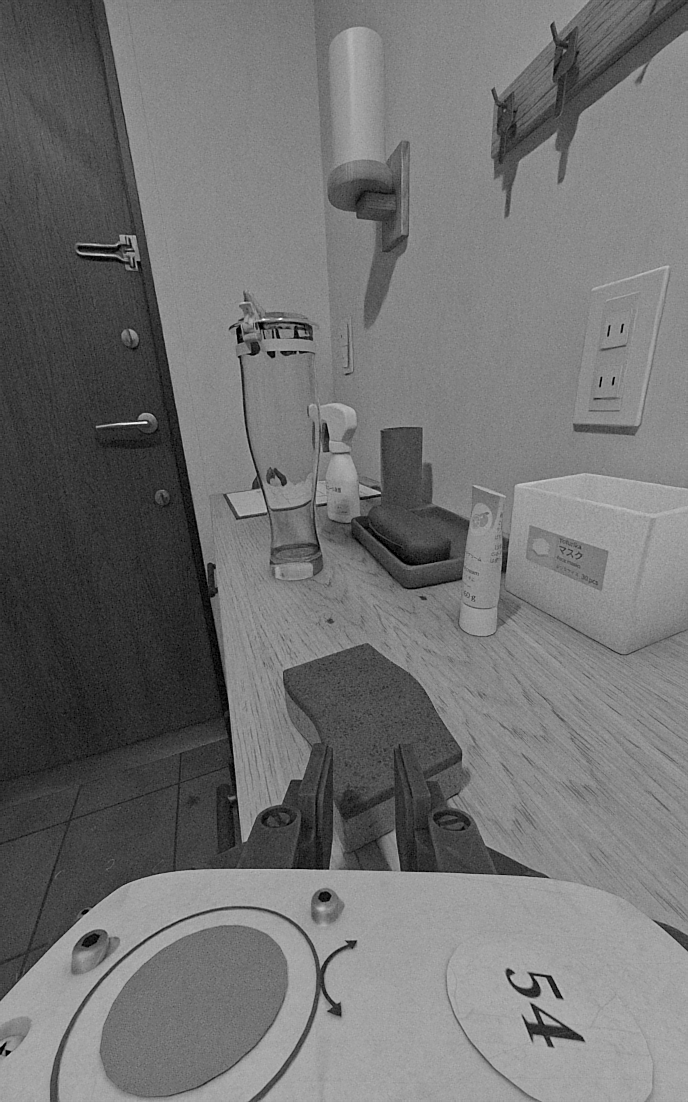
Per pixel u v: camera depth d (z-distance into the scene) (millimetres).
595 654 282
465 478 607
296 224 980
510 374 488
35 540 1057
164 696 1322
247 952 50
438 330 615
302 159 945
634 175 327
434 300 614
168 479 1129
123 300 973
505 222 460
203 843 1018
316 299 1047
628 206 335
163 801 1134
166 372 968
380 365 825
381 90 581
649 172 316
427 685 261
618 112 331
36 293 913
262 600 389
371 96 572
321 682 228
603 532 276
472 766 202
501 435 519
